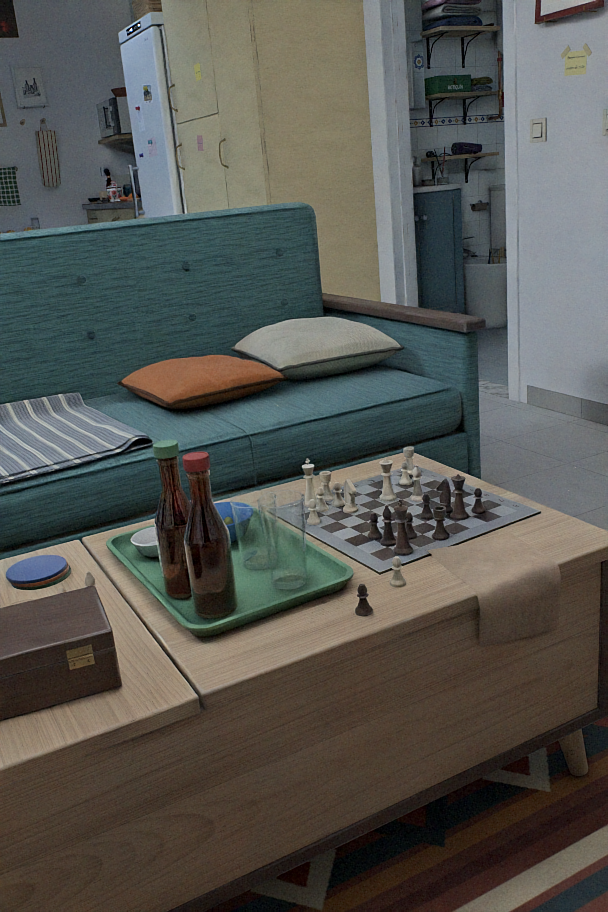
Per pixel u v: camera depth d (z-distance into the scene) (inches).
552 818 51.16
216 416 81.11
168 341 97.66
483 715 47.15
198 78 166.69
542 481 104.32
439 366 89.29
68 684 37.67
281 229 101.09
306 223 102.50
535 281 129.64
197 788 39.14
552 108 119.01
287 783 41.62
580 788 53.36
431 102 197.17
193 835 39.66
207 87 164.02
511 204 129.82
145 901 39.26
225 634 42.32
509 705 47.98
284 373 87.41
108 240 91.89
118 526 71.19
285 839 42.42
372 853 49.79
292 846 42.75
